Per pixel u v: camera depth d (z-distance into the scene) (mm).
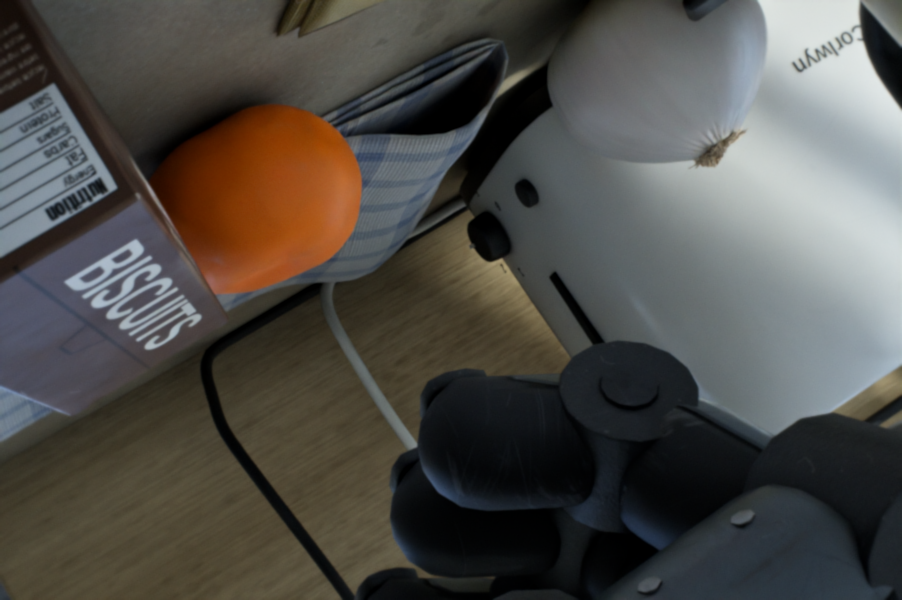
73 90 287
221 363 813
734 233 650
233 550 788
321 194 453
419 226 814
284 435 810
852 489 131
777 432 652
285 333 825
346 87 522
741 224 650
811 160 663
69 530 773
